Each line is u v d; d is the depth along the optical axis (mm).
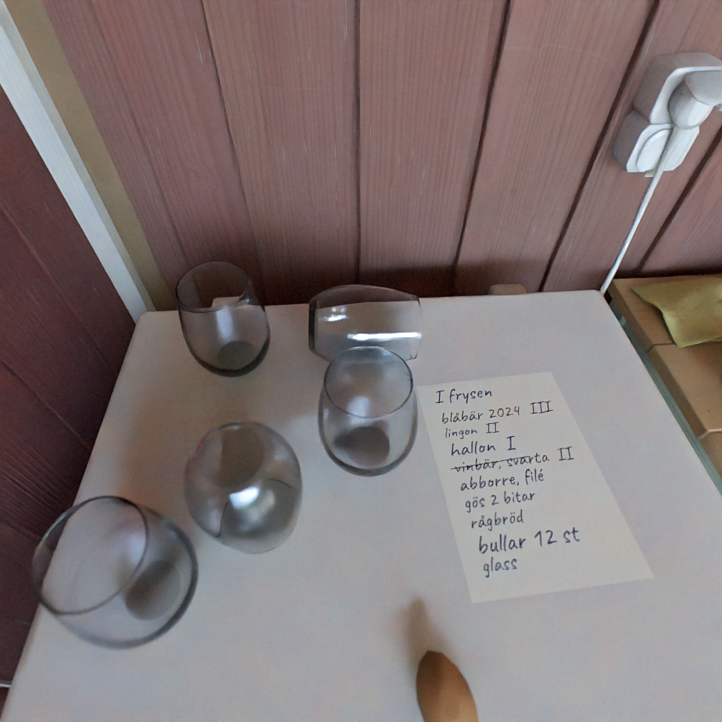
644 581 356
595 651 328
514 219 629
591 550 372
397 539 383
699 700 307
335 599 355
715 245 679
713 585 353
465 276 691
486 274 706
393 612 348
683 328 600
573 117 523
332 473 424
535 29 443
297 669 326
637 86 488
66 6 413
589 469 418
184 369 509
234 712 311
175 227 614
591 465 420
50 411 503
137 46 451
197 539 388
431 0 432
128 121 495
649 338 600
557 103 510
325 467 428
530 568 365
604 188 583
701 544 373
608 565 364
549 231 647
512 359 505
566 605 347
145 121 507
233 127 505
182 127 514
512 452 431
